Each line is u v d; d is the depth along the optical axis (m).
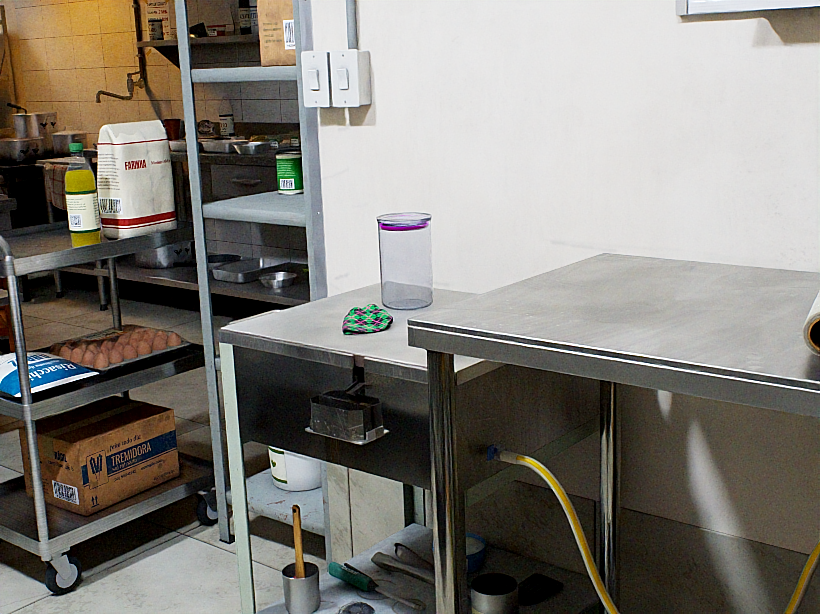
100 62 6.512
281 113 5.632
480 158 2.121
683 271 1.694
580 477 2.122
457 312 1.483
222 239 6.129
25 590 2.723
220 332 1.896
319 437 1.789
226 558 2.856
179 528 3.053
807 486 1.830
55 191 5.875
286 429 1.838
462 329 1.404
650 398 1.988
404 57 2.189
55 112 6.649
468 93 2.108
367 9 2.225
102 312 5.808
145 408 3.012
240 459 1.933
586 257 2.014
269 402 1.852
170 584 2.724
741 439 1.889
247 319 2.002
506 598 1.873
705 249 1.861
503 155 2.085
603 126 1.937
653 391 1.981
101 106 6.593
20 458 3.657
